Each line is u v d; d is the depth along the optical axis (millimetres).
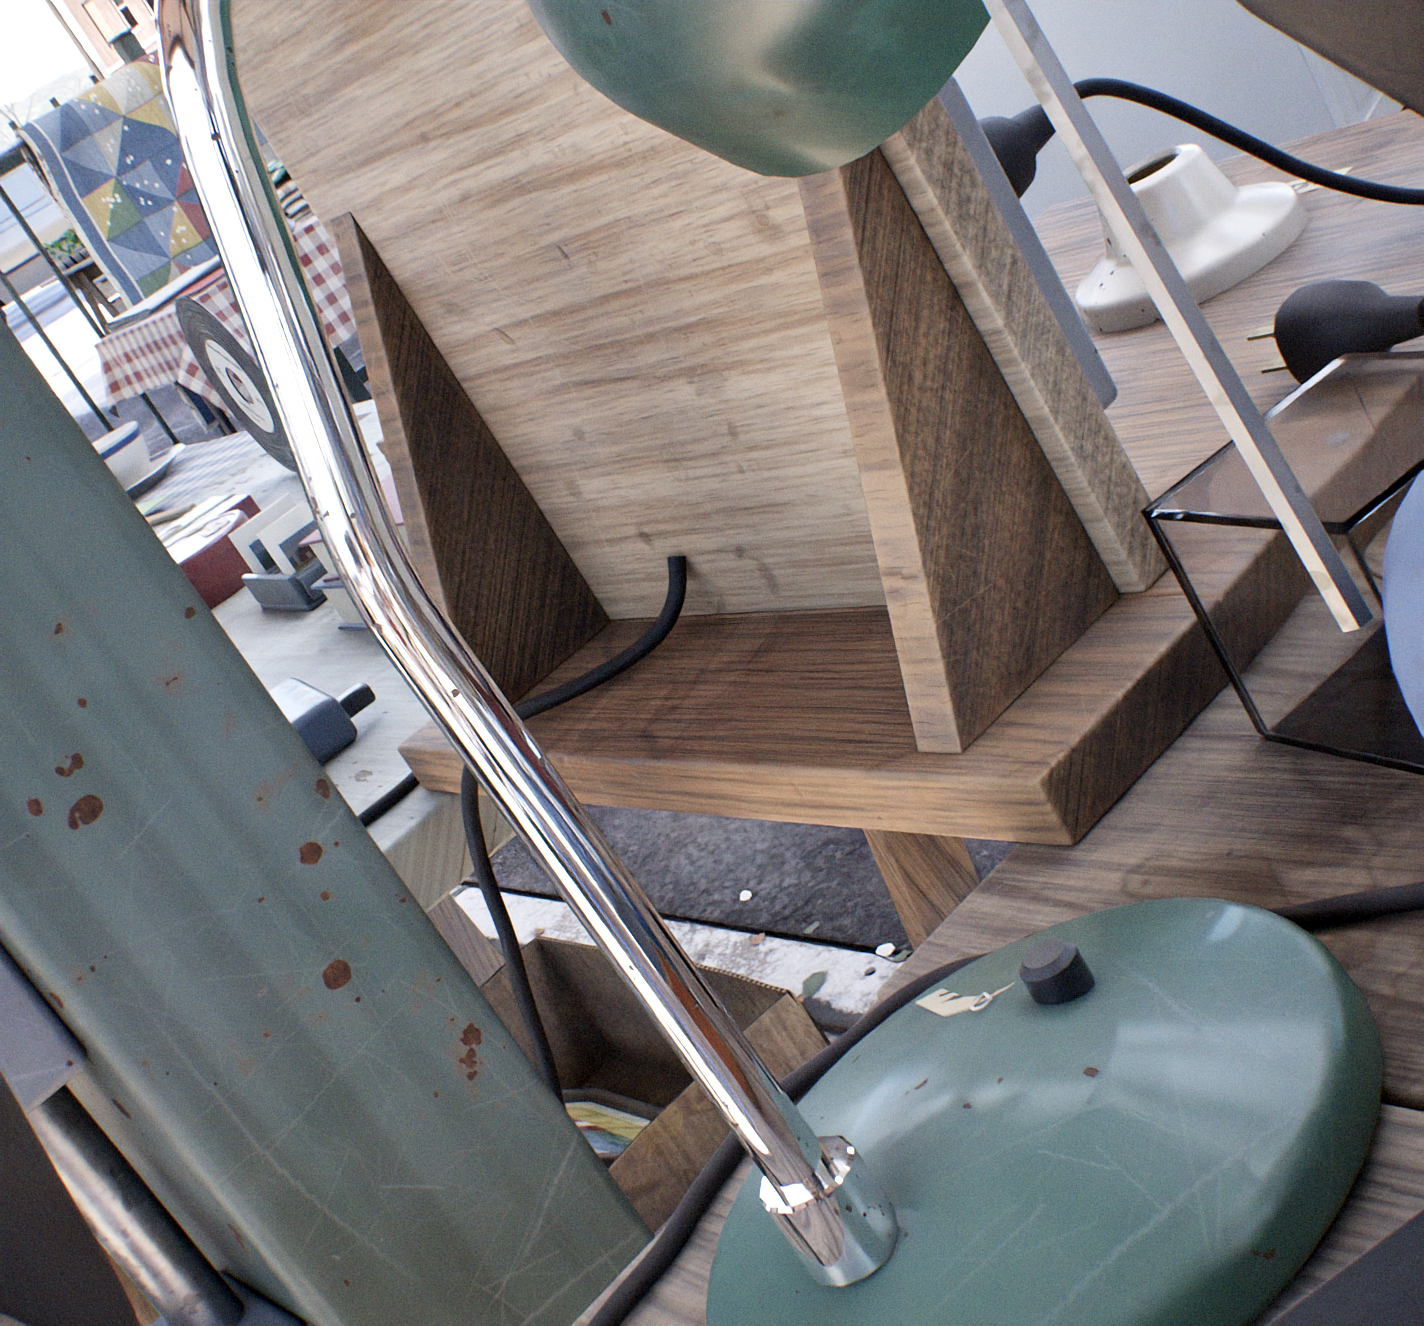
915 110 411
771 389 713
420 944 640
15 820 574
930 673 617
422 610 376
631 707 797
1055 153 3819
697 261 696
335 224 849
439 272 818
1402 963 468
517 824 391
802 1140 420
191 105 355
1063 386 625
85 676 585
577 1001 2283
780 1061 1874
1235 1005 444
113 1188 628
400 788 923
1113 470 636
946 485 613
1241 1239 396
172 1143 601
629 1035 2243
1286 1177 403
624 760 755
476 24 700
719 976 1976
